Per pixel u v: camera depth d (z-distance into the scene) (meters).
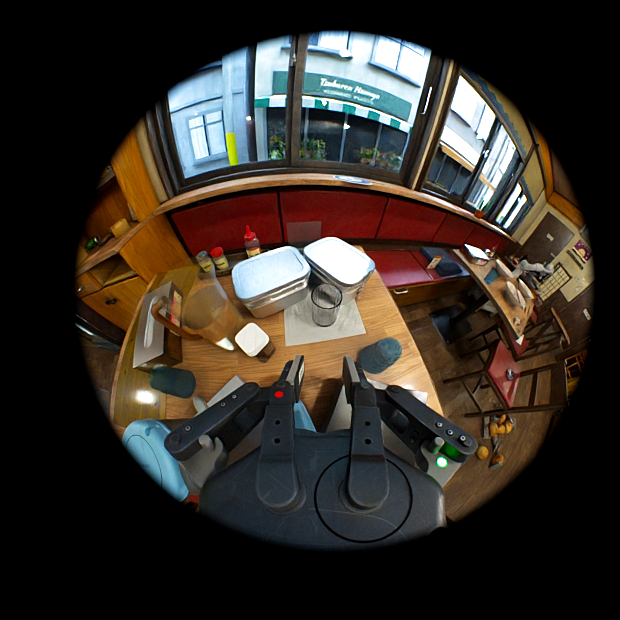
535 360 0.929
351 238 1.000
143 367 0.148
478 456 0.407
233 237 0.735
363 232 0.974
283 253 0.357
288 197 0.661
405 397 0.064
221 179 0.510
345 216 0.842
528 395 0.638
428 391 0.271
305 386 0.265
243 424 0.054
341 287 0.338
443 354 1.029
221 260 0.390
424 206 0.872
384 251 1.084
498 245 1.601
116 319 0.381
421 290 1.072
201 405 0.153
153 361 0.164
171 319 0.247
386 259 1.020
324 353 0.316
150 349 0.169
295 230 0.836
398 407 0.060
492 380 0.500
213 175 0.498
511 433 0.441
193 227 0.578
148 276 0.389
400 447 0.129
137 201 0.250
